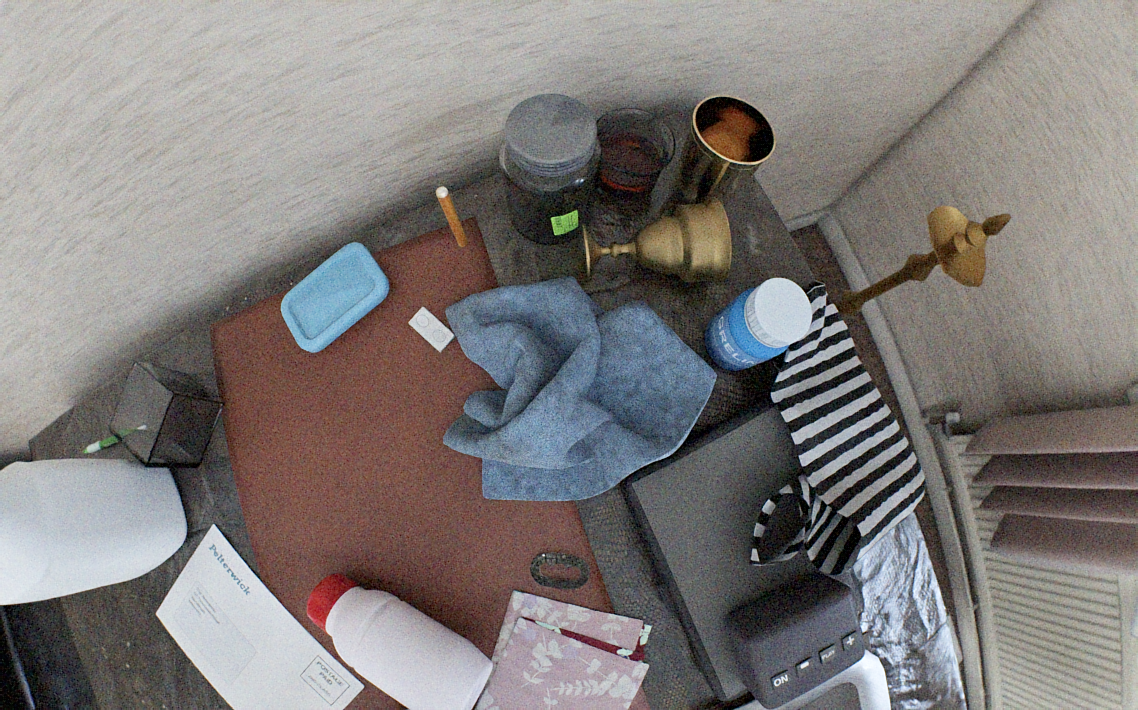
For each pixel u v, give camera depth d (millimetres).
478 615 358
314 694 336
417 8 267
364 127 362
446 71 338
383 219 512
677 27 366
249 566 365
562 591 362
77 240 287
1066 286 523
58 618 550
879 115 669
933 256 603
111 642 336
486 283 421
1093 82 335
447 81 350
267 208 400
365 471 385
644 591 362
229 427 394
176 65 214
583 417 332
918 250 898
